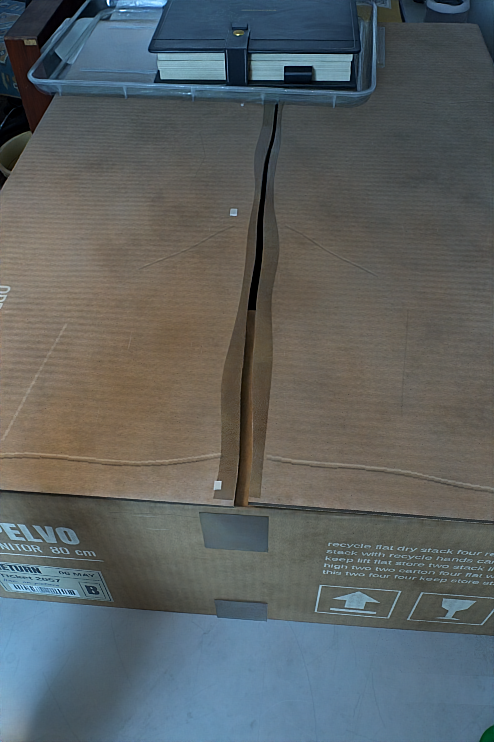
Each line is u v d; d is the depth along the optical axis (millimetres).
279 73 779
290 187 653
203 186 660
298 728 540
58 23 1412
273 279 561
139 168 688
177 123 751
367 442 450
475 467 437
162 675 571
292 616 585
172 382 496
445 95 775
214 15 822
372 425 460
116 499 434
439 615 548
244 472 449
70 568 537
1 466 449
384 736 534
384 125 730
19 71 1360
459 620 553
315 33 776
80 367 506
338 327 523
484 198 635
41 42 1328
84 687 566
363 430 457
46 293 564
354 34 772
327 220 618
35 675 574
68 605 614
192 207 637
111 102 783
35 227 626
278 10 827
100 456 453
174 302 549
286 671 571
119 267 582
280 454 443
